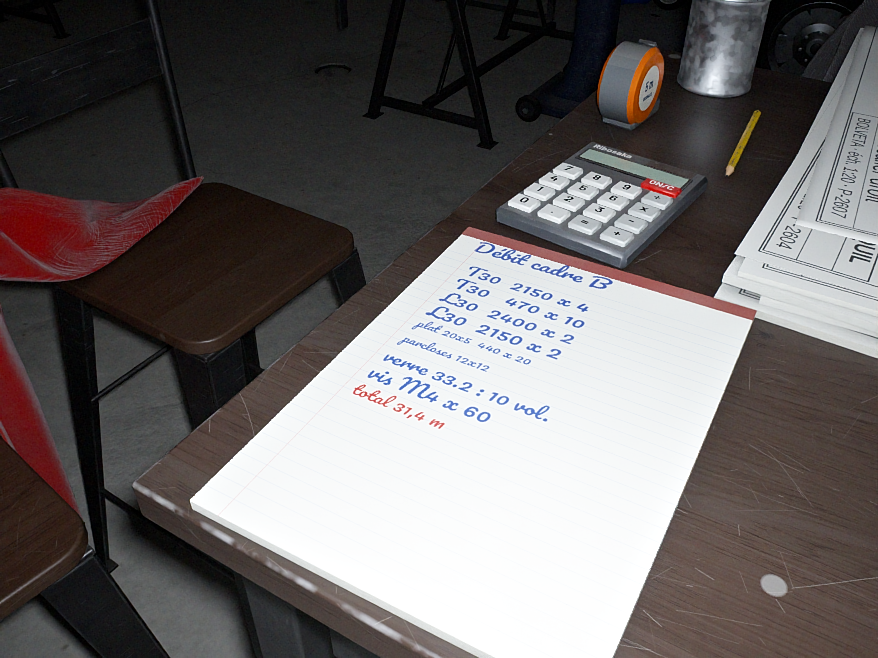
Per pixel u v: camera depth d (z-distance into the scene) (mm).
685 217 623
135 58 1143
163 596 1434
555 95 3041
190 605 1421
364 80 3374
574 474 407
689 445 423
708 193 653
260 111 3121
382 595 352
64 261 1054
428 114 2933
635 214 595
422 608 347
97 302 1037
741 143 712
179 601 1427
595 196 620
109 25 3970
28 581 698
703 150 716
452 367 472
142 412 1806
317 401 449
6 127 1013
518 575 360
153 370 1919
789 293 512
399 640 344
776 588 362
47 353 1968
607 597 351
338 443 424
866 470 418
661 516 386
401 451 420
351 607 355
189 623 1393
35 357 1955
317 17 4050
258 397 462
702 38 787
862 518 393
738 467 420
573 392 455
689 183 635
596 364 474
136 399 1839
